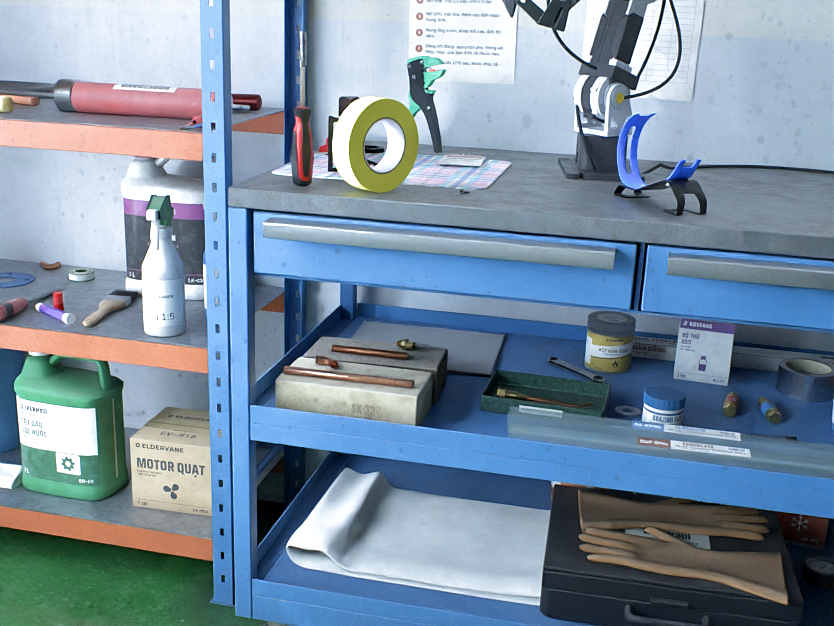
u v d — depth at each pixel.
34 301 2.033
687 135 1.927
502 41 1.954
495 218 1.417
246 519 1.650
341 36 2.023
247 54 2.077
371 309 2.142
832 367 1.810
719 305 1.384
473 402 1.716
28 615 1.901
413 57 1.883
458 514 1.963
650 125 1.937
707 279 1.378
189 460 1.974
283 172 1.625
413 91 1.891
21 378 2.026
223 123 1.682
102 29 2.133
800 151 1.889
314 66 2.053
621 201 1.504
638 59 1.907
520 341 2.035
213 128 1.740
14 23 2.175
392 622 1.644
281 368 1.800
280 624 1.735
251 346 1.574
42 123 1.760
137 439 1.983
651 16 1.880
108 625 1.881
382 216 1.453
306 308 2.207
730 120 1.902
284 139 2.075
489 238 1.416
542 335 2.073
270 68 2.075
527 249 1.388
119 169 2.215
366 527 1.892
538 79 1.960
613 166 1.716
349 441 1.569
